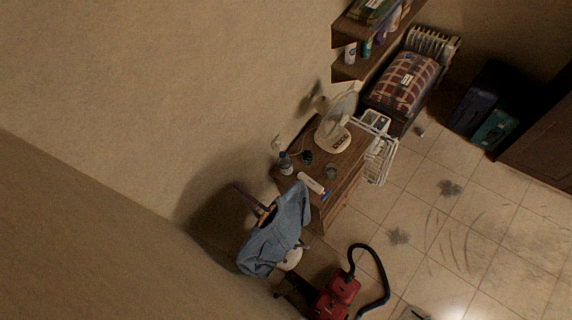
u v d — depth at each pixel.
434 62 2.500
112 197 0.870
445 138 2.788
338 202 2.232
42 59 0.651
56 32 0.646
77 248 0.405
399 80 2.405
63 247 0.378
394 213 2.541
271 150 1.809
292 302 2.346
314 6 1.381
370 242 2.463
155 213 1.219
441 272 2.280
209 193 1.493
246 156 1.600
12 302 0.235
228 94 1.214
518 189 2.473
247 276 1.698
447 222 2.440
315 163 1.884
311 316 2.280
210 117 1.199
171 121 1.043
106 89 0.799
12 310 0.228
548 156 2.180
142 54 0.829
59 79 0.697
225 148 1.400
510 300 2.130
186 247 1.050
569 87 1.802
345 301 2.122
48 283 0.291
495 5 2.228
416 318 1.429
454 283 2.233
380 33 1.780
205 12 0.923
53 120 0.733
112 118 0.857
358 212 2.594
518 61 2.429
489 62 2.383
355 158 1.857
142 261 0.560
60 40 0.659
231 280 1.143
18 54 0.614
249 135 1.512
